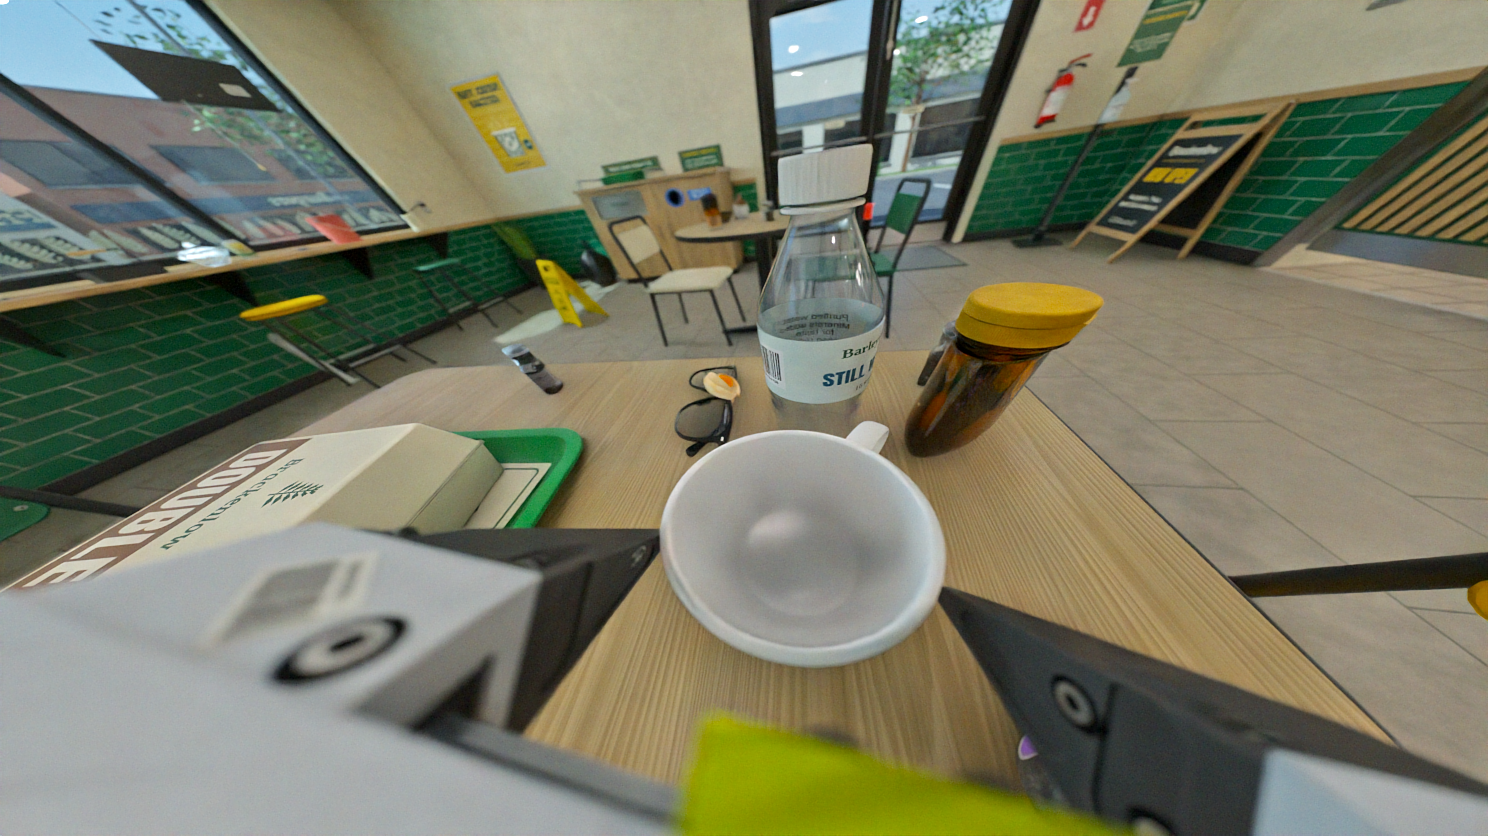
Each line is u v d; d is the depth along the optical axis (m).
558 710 0.127
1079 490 0.174
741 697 0.123
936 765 0.103
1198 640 0.119
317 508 0.141
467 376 0.409
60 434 1.397
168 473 1.471
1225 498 0.762
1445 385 0.949
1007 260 2.414
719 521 0.140
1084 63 2.011
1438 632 0.536
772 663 0.130
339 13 2.265
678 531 0.101
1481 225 1.191
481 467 0.221
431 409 0.348
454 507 0.198
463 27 2.260
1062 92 2.100
